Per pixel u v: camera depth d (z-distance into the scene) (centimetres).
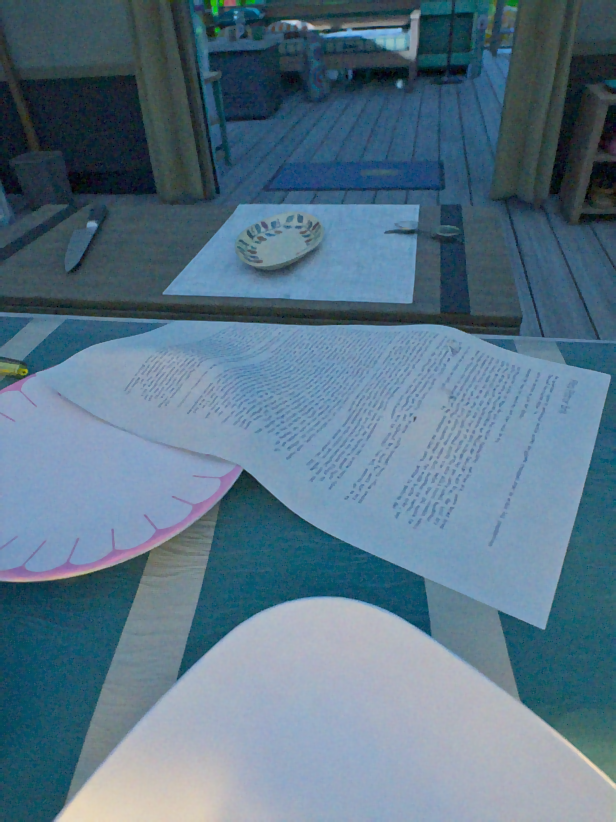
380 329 49.7
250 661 24.2
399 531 31.5
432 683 23.0
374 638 24.6
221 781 21.4
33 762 23.2
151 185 273.1
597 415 38.6
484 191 249.7
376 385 41.4
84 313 85.9
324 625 25.2
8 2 231.8
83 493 34.3
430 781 21.1
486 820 19.9
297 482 34.0
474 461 35.5
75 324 54.1
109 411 40.4
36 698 25.3
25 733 24.1
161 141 227.6
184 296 82.4
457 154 301.8
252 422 36.1
